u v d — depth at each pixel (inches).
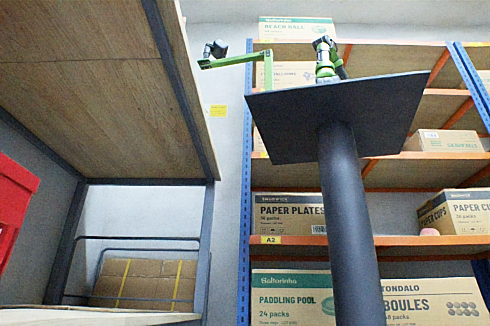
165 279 59.69
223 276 61.57
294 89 35.39
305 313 43.83
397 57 75.63
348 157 38.00
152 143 44.55
